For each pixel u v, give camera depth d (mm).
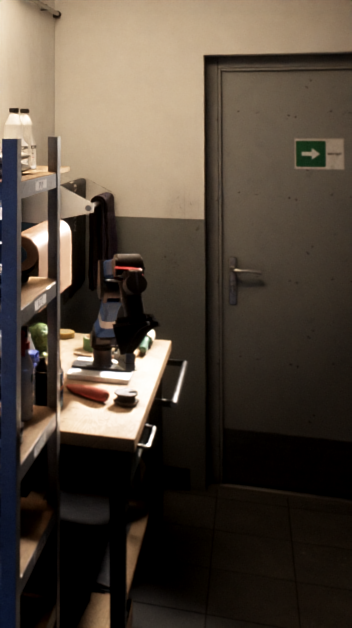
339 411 3596
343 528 3317
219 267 3756
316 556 3100
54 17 3899
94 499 3043
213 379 3746
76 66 3888
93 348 2683
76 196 3263
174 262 3720
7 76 3156
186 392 3684
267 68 3724
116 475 2146
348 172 3620
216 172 3775
